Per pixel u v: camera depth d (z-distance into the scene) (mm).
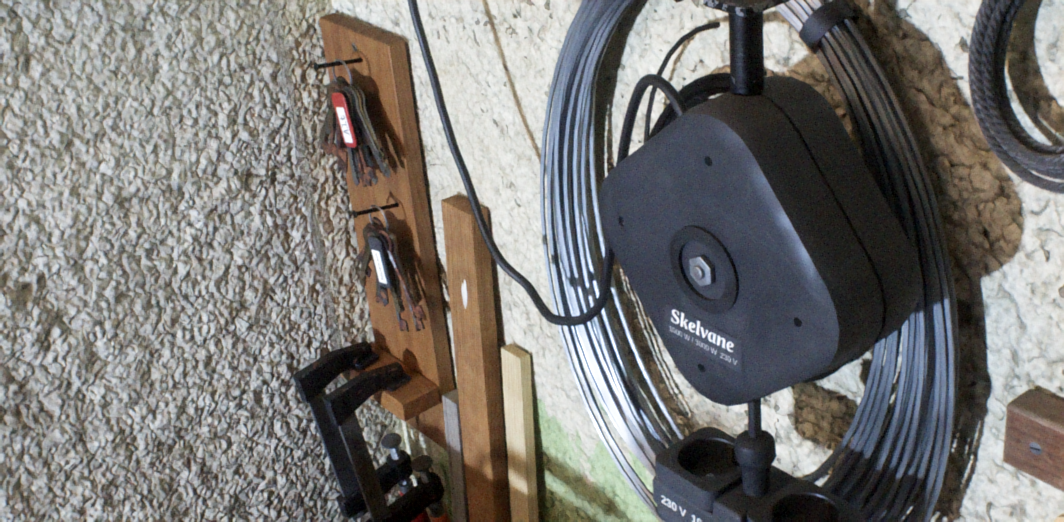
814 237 745
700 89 947
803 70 899
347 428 1401
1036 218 802
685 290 824
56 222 1239
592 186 1083
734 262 784
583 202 1099
